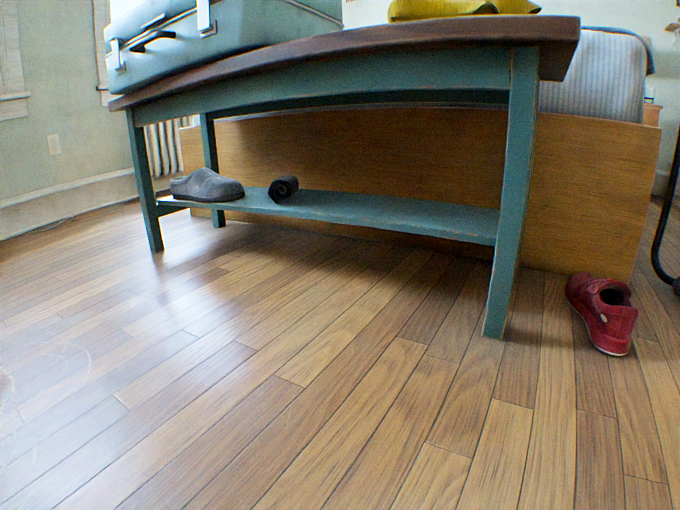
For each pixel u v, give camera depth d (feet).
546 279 2.413
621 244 2.148
